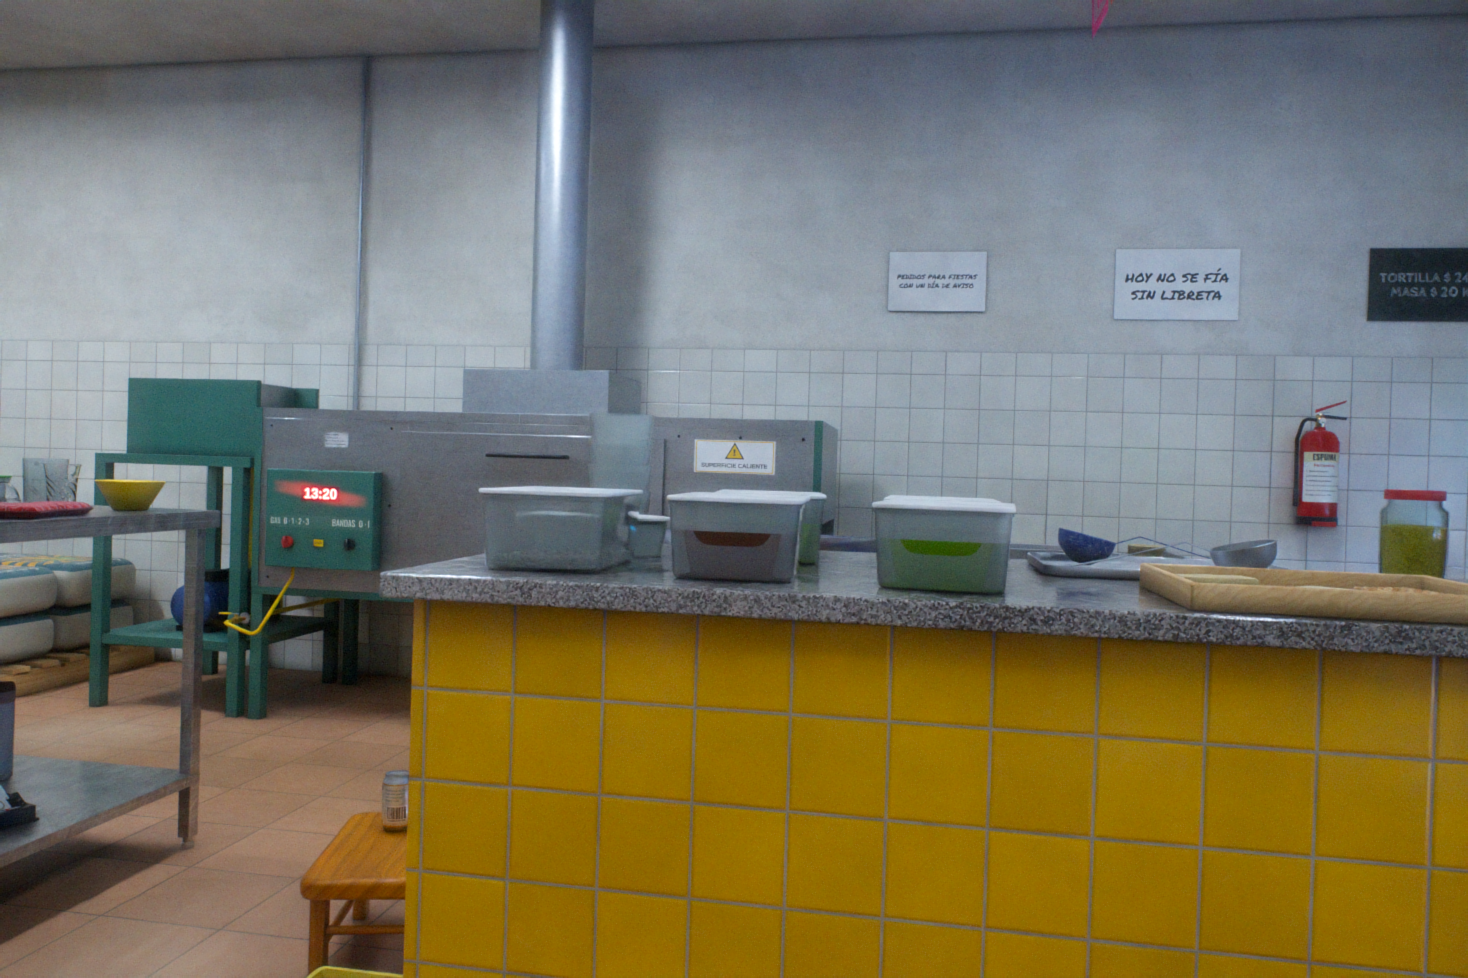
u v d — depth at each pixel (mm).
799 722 1188
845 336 4731
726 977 1204
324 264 5164
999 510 1194
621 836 1224
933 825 1163
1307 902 1098
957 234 4645
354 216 5136
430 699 1264
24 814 2393
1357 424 4363
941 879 1162
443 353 5052
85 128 5388
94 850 2772
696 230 4845
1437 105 4313
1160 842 1123
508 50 4990
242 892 2536
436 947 1264
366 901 2410
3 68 5441
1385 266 4343
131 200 5345
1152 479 4502
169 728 4015
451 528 4023
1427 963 1079
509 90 4997
